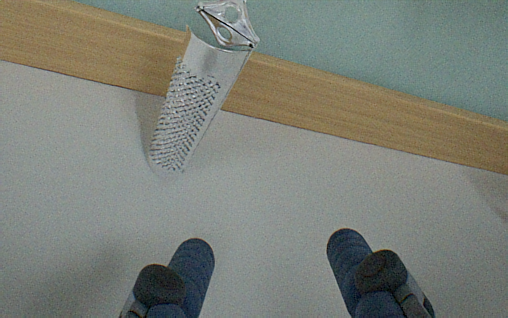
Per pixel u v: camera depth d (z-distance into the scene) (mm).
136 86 338
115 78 332
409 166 400
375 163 383
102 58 322
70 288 197
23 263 198
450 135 416
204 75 235
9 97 284
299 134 377
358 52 404
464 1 394
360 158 381
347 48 400
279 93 362
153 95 345
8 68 308
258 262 247
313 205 306
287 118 376
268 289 235
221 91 246
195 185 280
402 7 387
